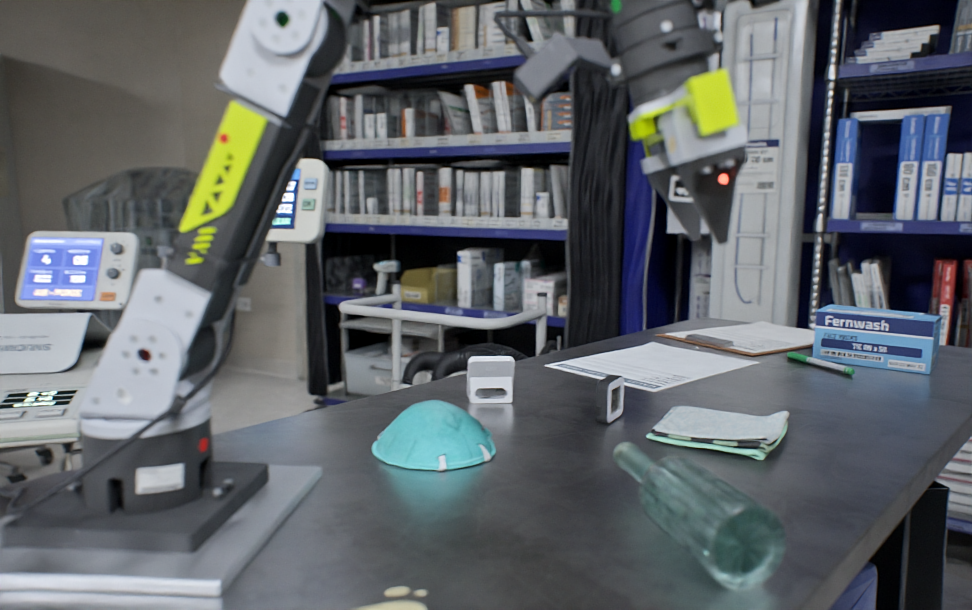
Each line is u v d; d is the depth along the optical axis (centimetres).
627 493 65.7
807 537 57.5
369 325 337.1
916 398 99.8
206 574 49.1
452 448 72.1
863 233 282.9
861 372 115.0
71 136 477.9
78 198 483.8
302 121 55.5
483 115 297.7
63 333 148.9
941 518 107.8
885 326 116.7
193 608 46.8
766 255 248.6
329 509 61.8
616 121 258.9
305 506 62.4
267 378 467.8
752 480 69.3
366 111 326.2
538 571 51.7
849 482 69.1
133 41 479.4
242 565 51.5
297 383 455.2
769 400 97.8
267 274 469.7
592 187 263.5
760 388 104.2
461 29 293.5
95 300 180.6
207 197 51.9
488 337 359.6
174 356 53.8
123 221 492.5
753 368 117.0
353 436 81.0
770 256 247.9
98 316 423.7
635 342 138.0
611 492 65.9
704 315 289.5
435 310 312.7
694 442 78.6
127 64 480.3
